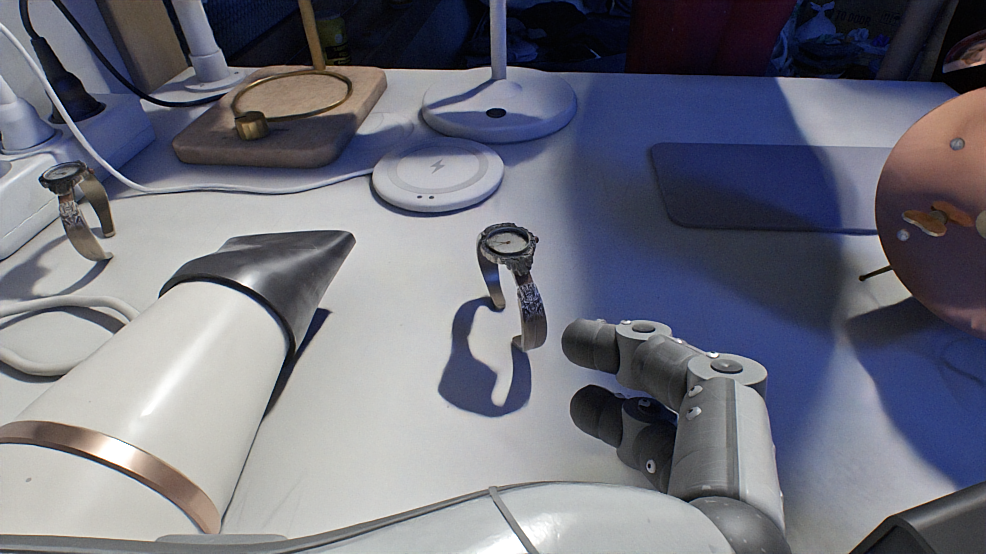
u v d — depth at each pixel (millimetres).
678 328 266
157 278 308
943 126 219
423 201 344
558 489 51
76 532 133
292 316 228
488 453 218
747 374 94
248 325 207
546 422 228
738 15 470
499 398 238
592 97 479
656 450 107
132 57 520
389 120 457
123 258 324
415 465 215
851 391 234
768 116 440
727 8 469
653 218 337
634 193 359
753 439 75
